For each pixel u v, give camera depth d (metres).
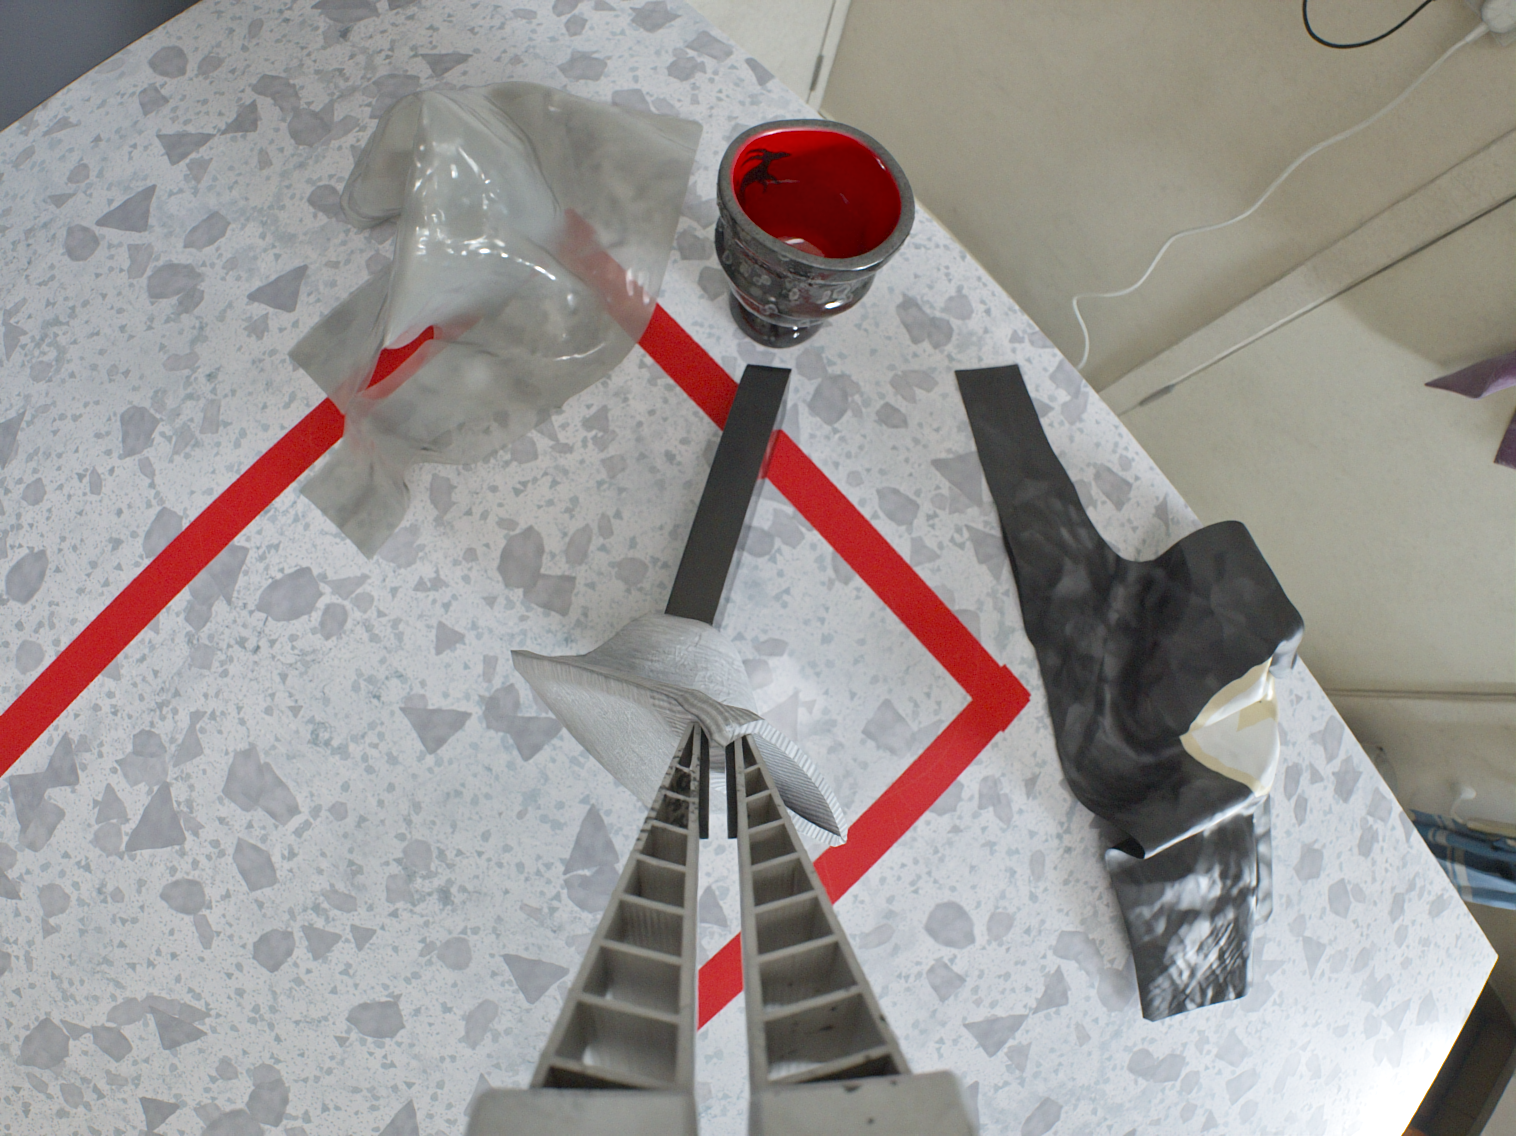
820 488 0.347
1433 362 0.698
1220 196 0.788
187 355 0.297
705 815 0.121
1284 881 0.369
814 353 0.357
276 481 0.298
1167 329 1.021
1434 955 0.387
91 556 0.275
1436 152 0.551
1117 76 0.776
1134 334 1.087
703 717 0.142
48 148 0.294
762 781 0.131
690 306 0.349
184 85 0.314
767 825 0.114
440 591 0.307
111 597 0.275
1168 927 0.324
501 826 0.297
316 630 0.293
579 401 0.332
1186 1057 0.341
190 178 0.308
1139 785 0.333
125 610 0.275
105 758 0.264
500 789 0.300
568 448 0.328
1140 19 0.696
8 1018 0.235
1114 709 0.353
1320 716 0.390
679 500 0.334
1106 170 0.900
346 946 0.275
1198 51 0.673
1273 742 0.312
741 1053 0.300
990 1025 0.324
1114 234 0.973
